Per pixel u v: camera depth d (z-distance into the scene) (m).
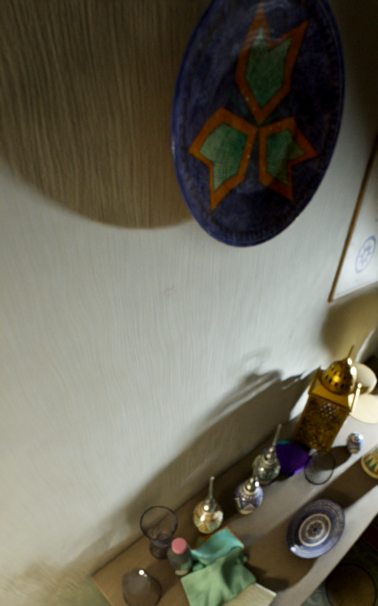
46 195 0.221
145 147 0.239
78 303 0.326
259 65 0.206
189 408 0.634
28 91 0.149
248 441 0.971
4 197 0.199
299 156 0.327
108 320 0.371
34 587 0.653
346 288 0.729
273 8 0.157
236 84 0.214
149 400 0.533
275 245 0.467
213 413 0.713
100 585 0.797
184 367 0.538
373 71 0.290
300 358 0.837
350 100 0.315
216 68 0.189
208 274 0.425
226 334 0.552
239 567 0.822
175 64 0.187
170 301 0.416
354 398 0.860
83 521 0.630
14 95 0.146
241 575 0.803
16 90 0.144
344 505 0.941
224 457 0.923
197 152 0.250
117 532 0.765
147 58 0.173
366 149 0.414
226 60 0.187
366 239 0.626
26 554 0.560
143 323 0.412
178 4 0.146
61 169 0.212
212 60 0.179
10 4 0.101
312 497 0.953
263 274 0.501
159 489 0.773
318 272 0.606
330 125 0.295
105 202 0.261
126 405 0.502
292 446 1.029
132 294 0.367
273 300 0.574
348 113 0.333
